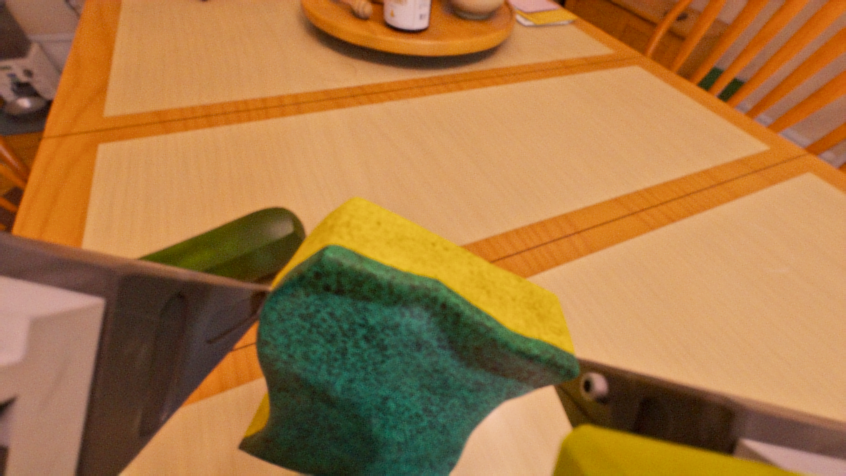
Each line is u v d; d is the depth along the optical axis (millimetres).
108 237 278
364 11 495
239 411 210
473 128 424
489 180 366
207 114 392
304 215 312
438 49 475
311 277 63
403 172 361
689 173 408
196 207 306
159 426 57
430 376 82
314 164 356
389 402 90
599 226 339
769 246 343
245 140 369
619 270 306
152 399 54
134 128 365
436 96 464
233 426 204
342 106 429
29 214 285
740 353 266
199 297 59
